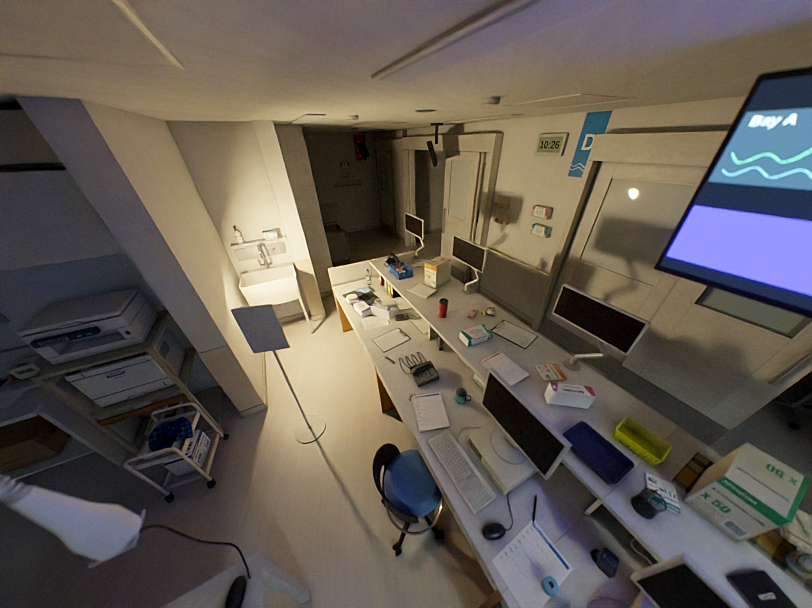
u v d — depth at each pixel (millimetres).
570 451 1289
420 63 726
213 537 1839
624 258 2520
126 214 1497
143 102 1375
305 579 1653
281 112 1969
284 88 1105
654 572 845
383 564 1704
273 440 2430
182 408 2543
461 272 4869
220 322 2160
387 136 6242
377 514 1933
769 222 706
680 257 901
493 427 1569
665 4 465
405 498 1514
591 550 1161
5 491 465
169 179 2041
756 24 560
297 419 2610
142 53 639
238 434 2487
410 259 3403
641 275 2436
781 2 467
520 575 1099
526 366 1773
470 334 1967
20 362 1904
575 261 2950
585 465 1233
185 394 2093
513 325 2156
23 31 505
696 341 2173
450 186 4453
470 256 2346
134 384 1925
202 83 981
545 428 1113
